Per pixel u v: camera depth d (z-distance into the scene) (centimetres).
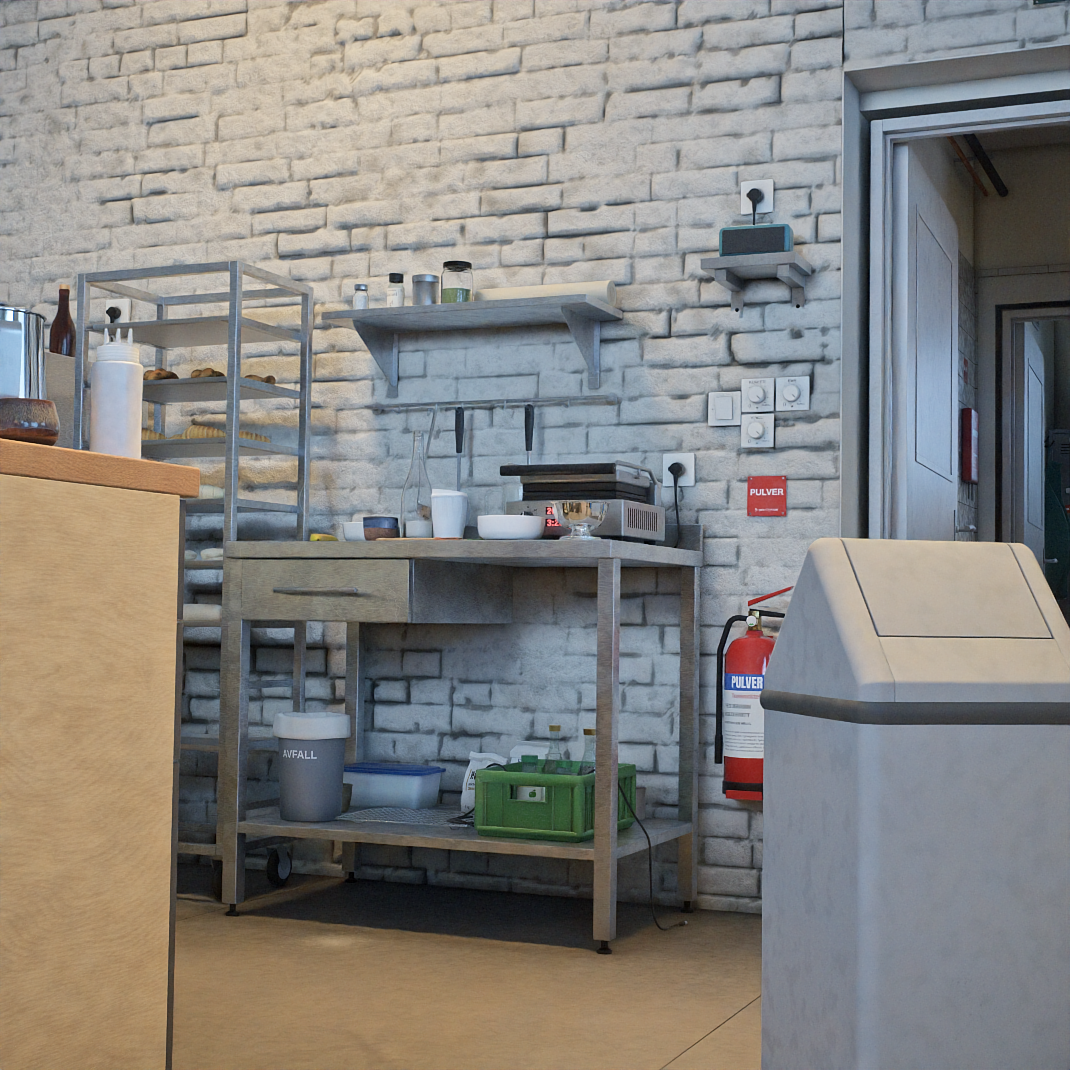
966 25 403.9
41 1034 189.7
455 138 459.4
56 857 192.3
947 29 405.8
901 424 434.3
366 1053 276.9
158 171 499.2
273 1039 285.0
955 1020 217.7
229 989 322.1
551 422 442.3
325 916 400.8
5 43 524.2
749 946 371.9
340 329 470.2
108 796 201.0
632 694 429.5
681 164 431.9
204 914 401.1
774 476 416.9
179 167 495.6
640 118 437.4
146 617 208.0
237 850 399.5
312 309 454.1
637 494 401.1
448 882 447.2
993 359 691.2
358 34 472.0
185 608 431.9
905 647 222.4
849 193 419.9
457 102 458.7
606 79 441.7
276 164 481.3
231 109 489.2
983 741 220.3
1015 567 237.9
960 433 658.6
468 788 425.1
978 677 221.1
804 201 417.7
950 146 645.4
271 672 475.1
